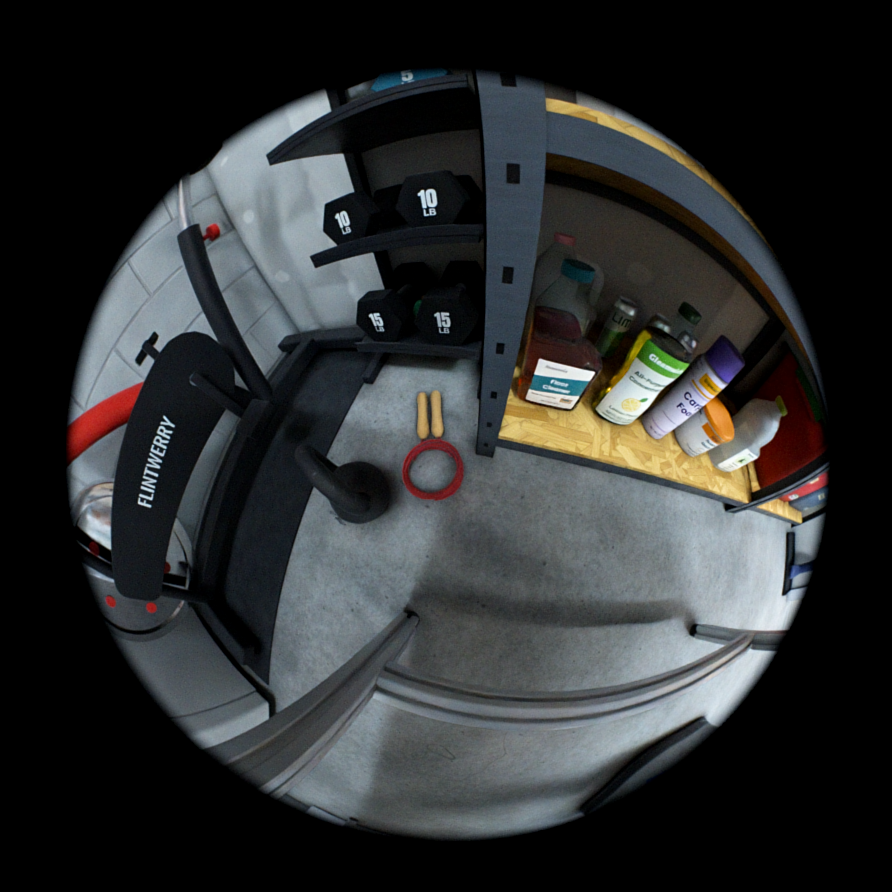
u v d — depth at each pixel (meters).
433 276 0.452
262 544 0.407
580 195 0.186
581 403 0.370
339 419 0.530
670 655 0.191
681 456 0.297
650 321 0.288
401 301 0.378
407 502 0.429
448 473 0.446
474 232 0.186
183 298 0.225
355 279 0.534
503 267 0.117
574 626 0.292
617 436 0.334
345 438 0.509
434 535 0.397
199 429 0.272
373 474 0.368
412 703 0.123
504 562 0.364
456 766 0.152
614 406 0.306
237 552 0.399
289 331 0.744
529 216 0.077
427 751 0.182
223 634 0.235
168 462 0.200
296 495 0.454
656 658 0.203
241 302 0.459
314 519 0.430
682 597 0.250
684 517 0.327
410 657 0.300
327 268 0.492
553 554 0.357
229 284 0.372
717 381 0.147
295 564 0.389
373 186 0.248
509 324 0.163
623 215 0.178
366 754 0.166
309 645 0.308
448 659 0.295
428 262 0.457
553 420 0.360
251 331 0.558
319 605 0.349
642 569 0.309
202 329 0.352
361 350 0.461
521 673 0.266
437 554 0.382
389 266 0.456
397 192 0.226
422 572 0.370
